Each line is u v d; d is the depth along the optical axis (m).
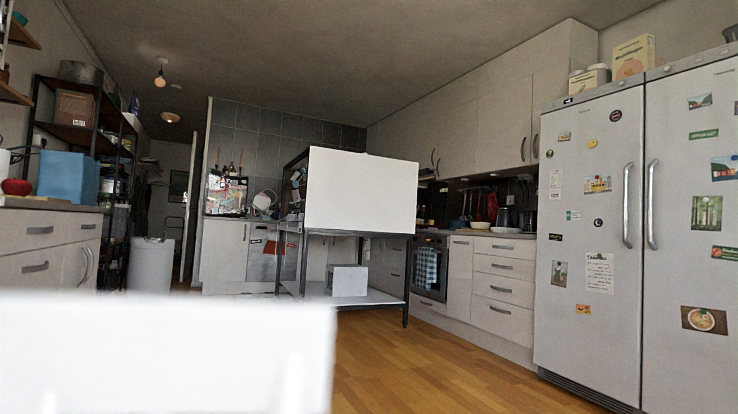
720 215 1.412
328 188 2.822
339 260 4.573
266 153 4.773
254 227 4.042
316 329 0.206
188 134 6.614
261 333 0.203
